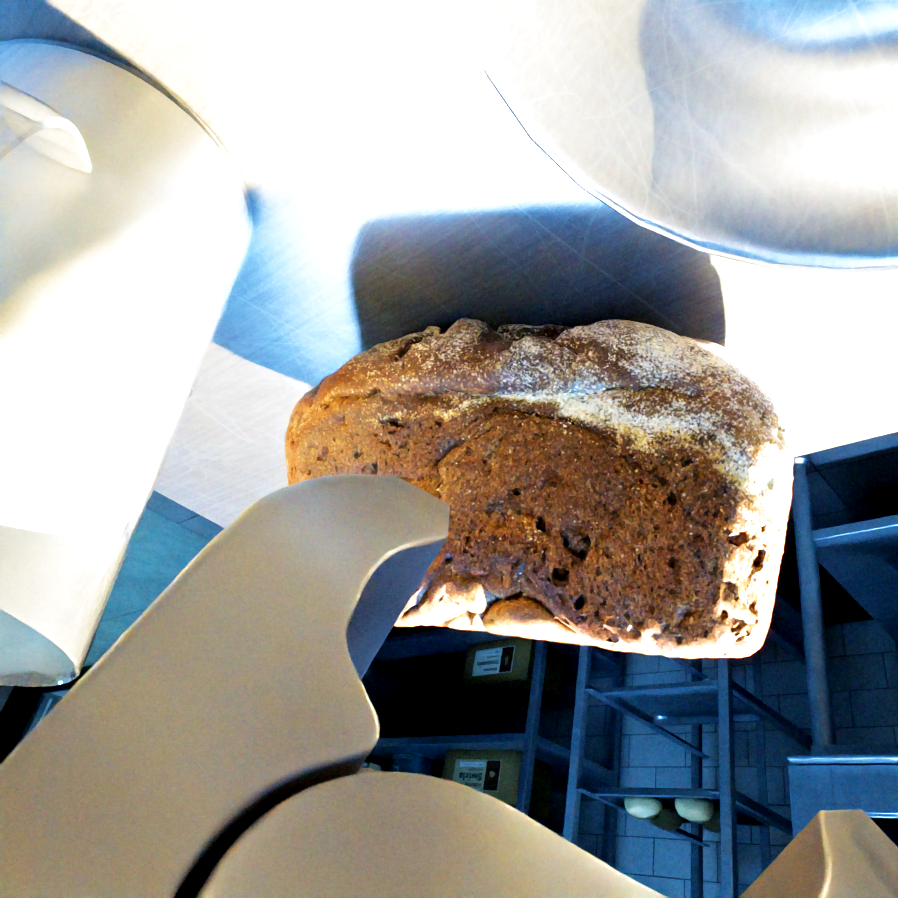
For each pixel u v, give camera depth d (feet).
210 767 0.188
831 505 6.352
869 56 0.545
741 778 7.198
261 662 0.227
